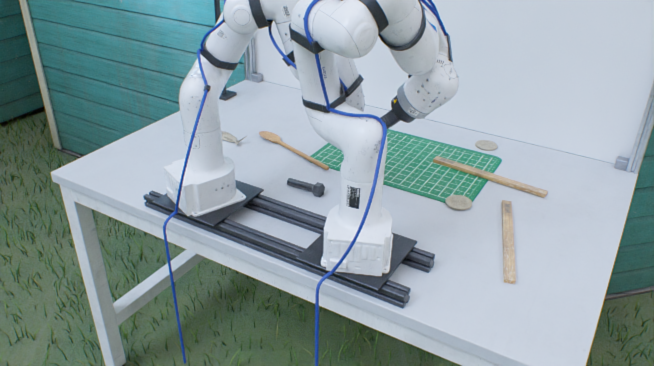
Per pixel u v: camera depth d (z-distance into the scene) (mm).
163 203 1287
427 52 973
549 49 1517
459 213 1334
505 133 1681
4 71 3326
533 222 1305
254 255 1190
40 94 3568
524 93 1602
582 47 1473
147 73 2514
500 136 1693
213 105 1183
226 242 1225
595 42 1452
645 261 2102
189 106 1167
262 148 1607
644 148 1470
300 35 951
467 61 1647
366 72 1835
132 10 2396
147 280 1884
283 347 1935
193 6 2216
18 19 3314
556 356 959
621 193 1421
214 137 1218
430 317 1037
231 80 2278
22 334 1949
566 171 1515
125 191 1400
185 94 1161
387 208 1349
